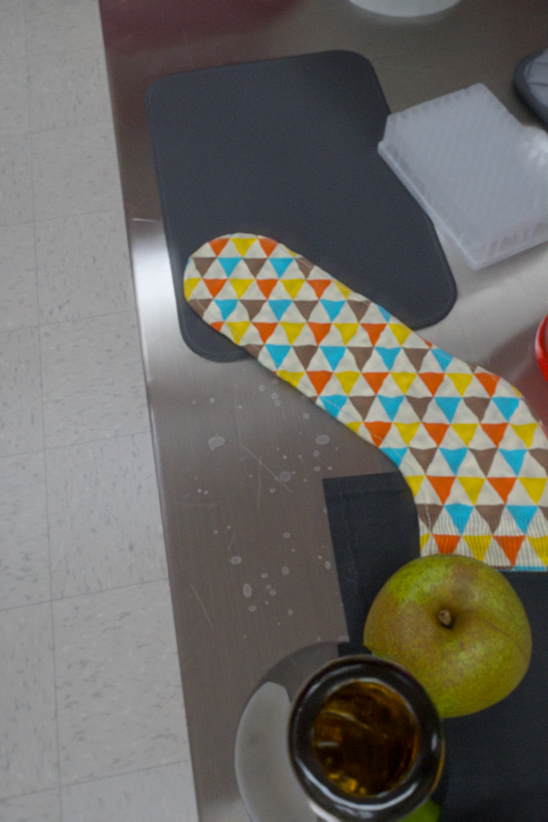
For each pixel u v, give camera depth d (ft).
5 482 4.609
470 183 1.699
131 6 2.034
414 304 1.533
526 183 1.696
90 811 3.748
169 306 1.555
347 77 1.865
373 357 1.460
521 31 1.948
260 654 1.219
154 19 2.005
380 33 1.957
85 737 3.911
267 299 1.524
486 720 1.161
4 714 3.973
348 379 1.440
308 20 1.989
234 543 1.309
